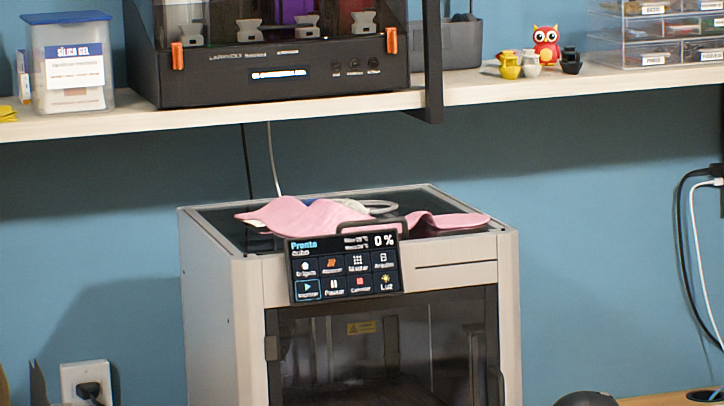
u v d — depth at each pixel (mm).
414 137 3066
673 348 3270
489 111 3095
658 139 3191
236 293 2382
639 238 3214
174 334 3009
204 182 2979
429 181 3087
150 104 2717
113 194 2941
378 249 2395
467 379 2714
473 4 3054
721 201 3246
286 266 2368
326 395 2700
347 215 2516
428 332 2863
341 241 2383
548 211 3157
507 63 2852
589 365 3229
